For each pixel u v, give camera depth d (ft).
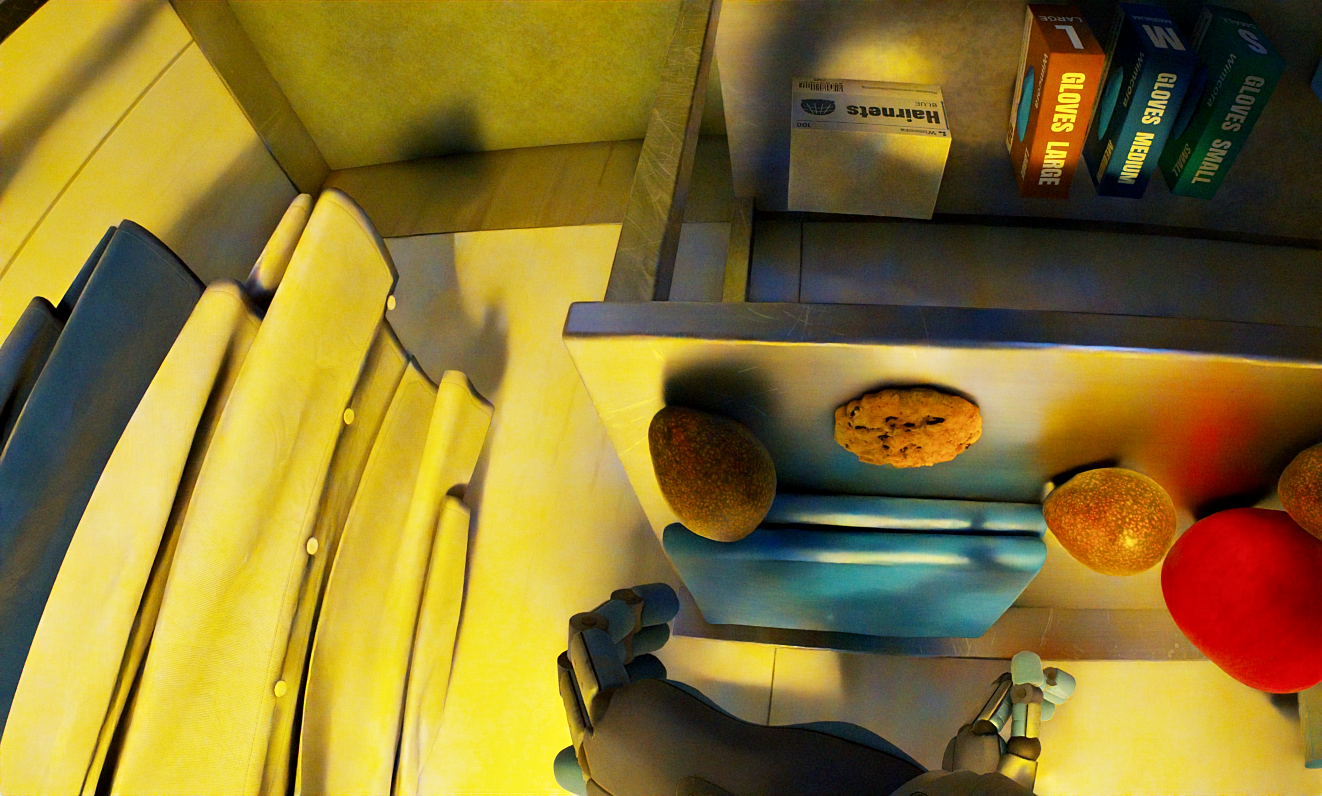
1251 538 1.274
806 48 2.734
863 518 1.666
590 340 1.338
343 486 2.112
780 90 2.942
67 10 2.605
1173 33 2.048
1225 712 1.991
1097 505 1.322
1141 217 3.068
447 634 2.452
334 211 1.729
